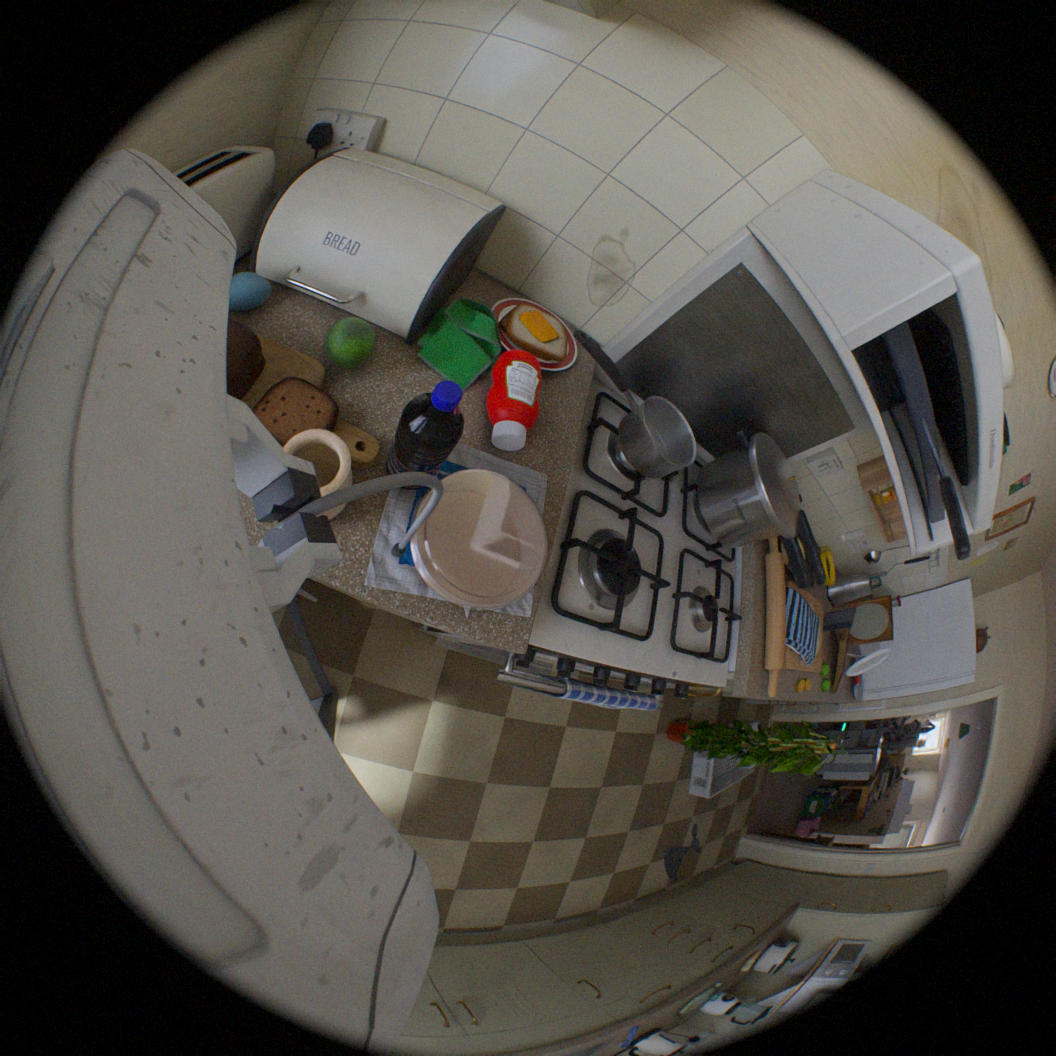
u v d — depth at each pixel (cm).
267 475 8.2
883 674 118.7
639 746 149.0
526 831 109.1
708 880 130.7
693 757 164.2
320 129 24.2
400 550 25.8
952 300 9.9
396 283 37.5
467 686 120.7
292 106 18.9
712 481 67.5
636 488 61.4
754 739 116.4
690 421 74.3
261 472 8.1
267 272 33.7
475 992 31.0
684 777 157.1
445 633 77.6
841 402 53.3
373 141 30.9
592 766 133.8
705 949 52.0
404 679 110.4
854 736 216.4
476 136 32.2
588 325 64.6
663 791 147.5
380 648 109.7
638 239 45.4
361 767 91.4
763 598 74.2
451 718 113.7
